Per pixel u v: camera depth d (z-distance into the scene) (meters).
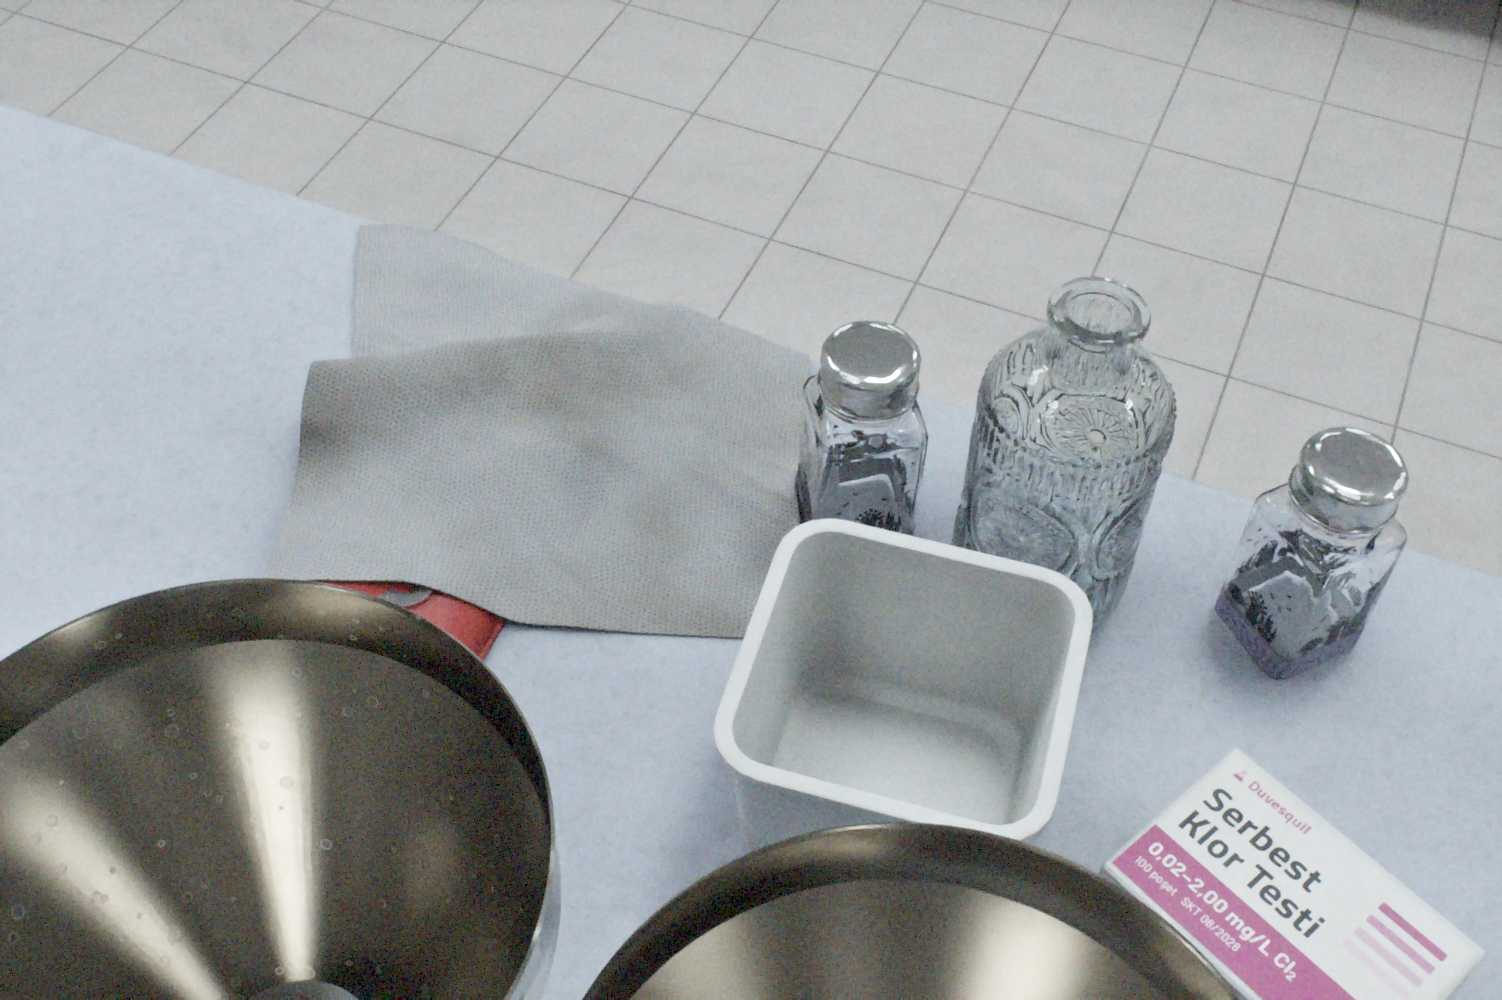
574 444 0.725
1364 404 2.016
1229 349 2.072
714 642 0.678
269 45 2.439
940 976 0.350
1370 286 2.152
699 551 0.707
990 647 0.627
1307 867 0.551
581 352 0.748
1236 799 0.567
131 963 0.381
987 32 2.499
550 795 0.330
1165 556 0.712
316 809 0.392
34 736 0.364
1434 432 1.988
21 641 0.671
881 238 2.192
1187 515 0.727
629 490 0.727
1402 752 0.651
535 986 0.319
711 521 0.717
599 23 2.492
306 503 0.708
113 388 0.762
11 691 0.354
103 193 0.850
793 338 2.068
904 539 0.605
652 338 0.772
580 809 0.627
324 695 0.383
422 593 0.664
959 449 0.749
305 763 0.388
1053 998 0.343
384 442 0.716
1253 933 0.535
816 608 0.635
